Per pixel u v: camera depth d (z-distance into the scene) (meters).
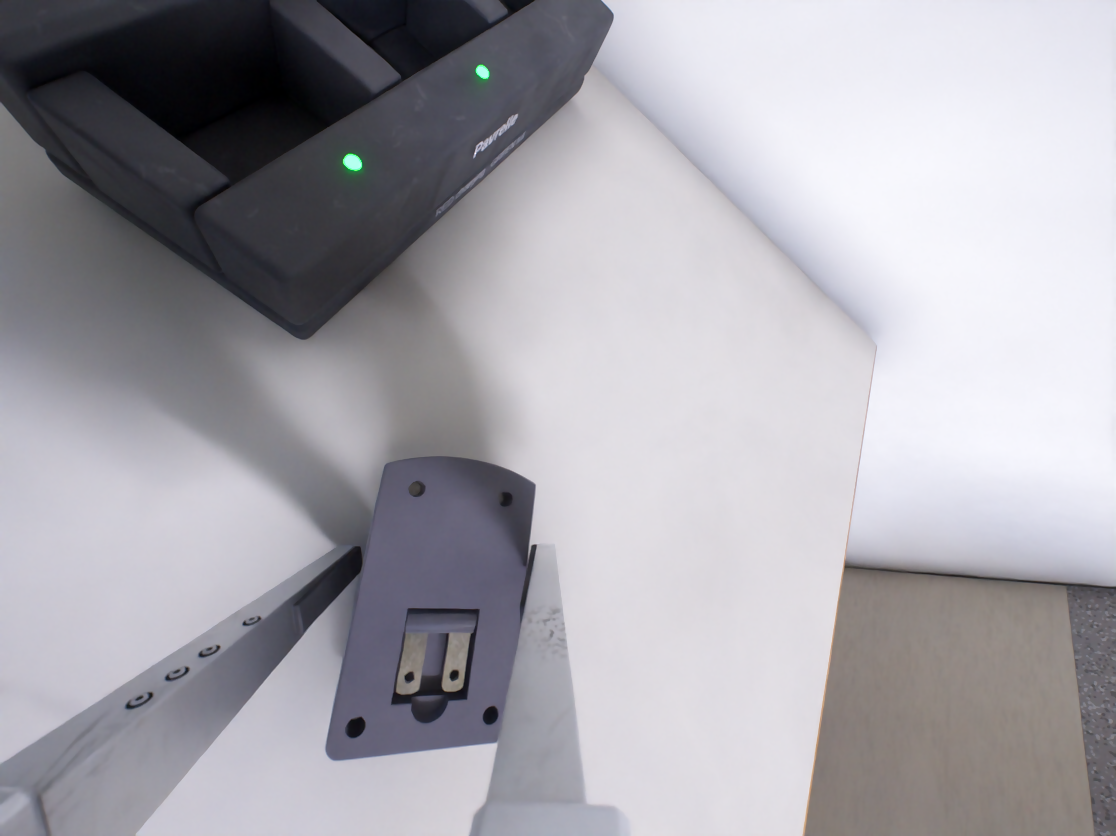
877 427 0.422
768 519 0.234
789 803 0.190
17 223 0.132
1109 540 0.393
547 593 0.103
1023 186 0.236
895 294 0.315
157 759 0.072
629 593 0.185
